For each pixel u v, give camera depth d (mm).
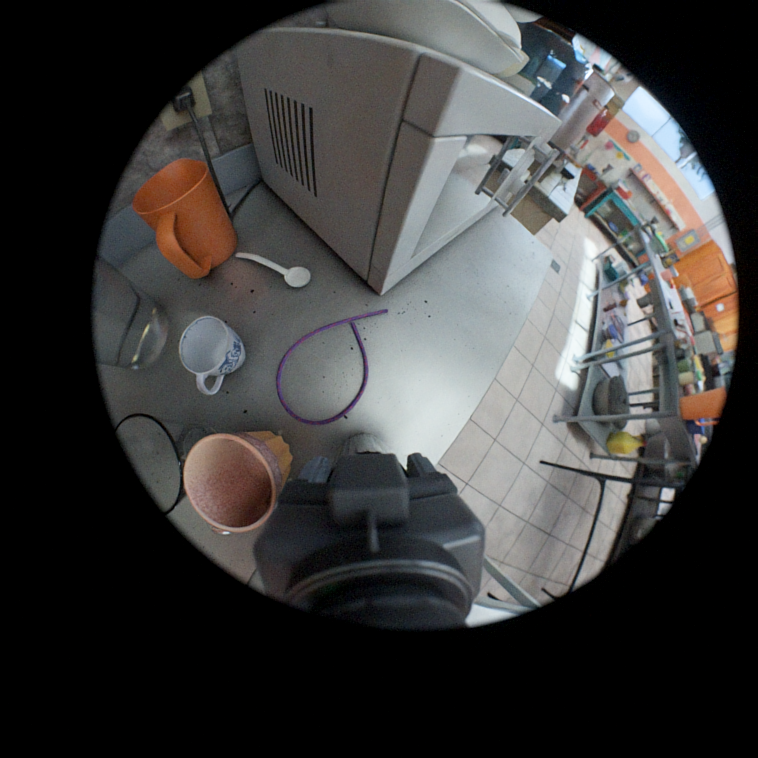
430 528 58
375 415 232
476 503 928
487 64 134
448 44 91
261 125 188
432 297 324
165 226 123
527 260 447
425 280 333
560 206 712
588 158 3039
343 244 255
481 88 80
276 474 115
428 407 254
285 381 216
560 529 929
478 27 76
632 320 2436
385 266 223
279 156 212
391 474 73
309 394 219
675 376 641
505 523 898
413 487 90
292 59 94
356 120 115
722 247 1786
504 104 108
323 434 206
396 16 66
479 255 398
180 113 119
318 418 211
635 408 1681
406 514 61
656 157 2054
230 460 134
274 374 215
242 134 236
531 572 746
